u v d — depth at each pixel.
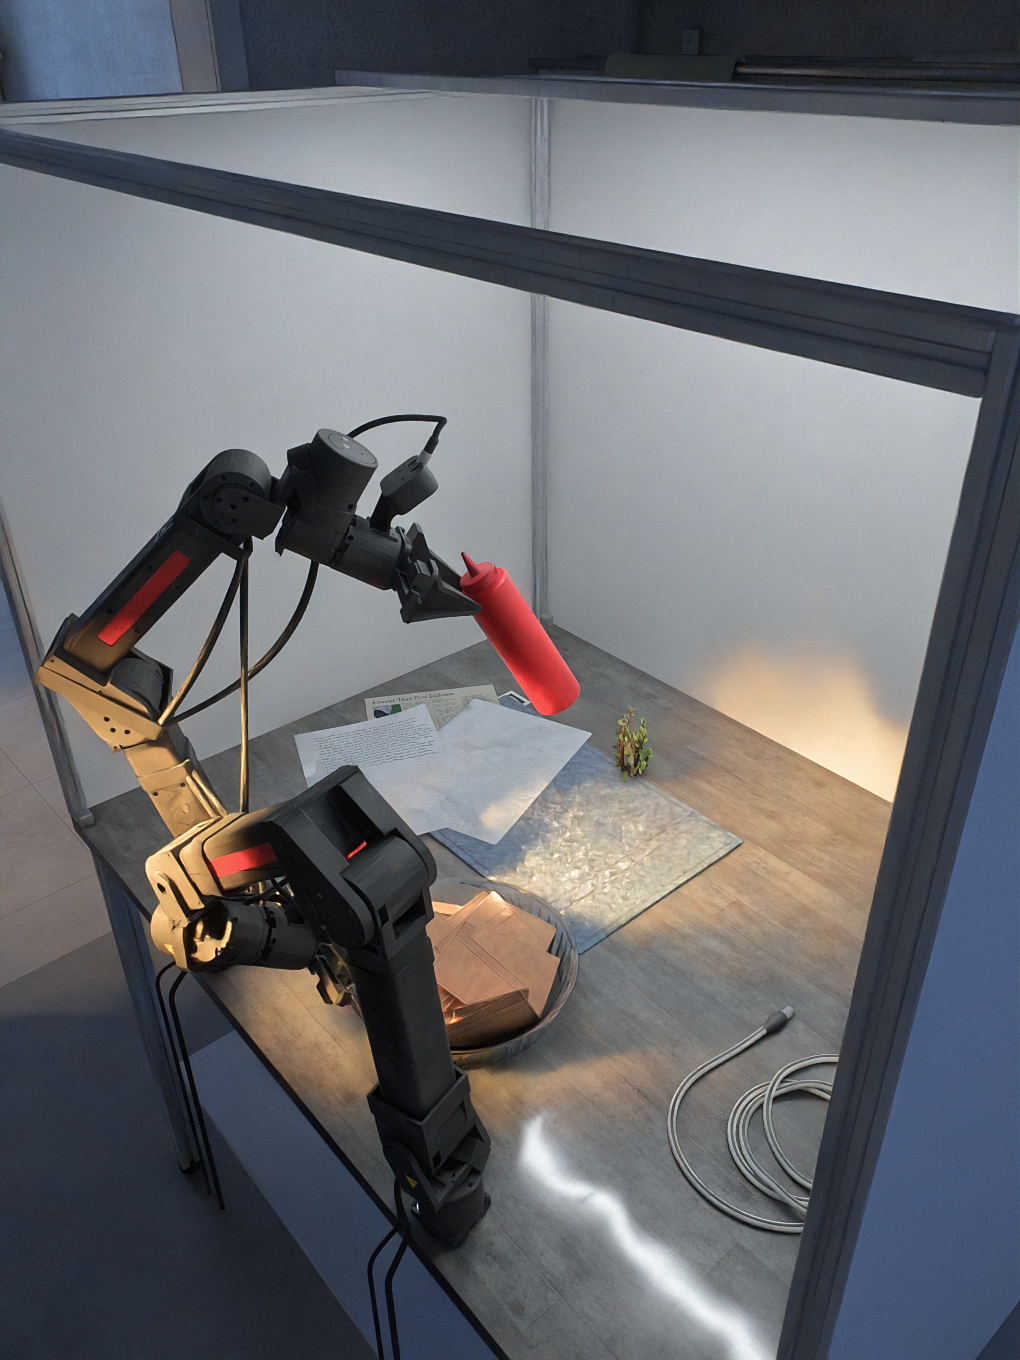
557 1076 1.126
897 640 1.406
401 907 0.824
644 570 1.726
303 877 0.813
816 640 1.508
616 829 1.459
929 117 0.813
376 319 1.514
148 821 1.492
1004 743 0.357
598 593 1.834
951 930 0.399
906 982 0.408
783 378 1.399
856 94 0.852
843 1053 0.448
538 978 1.179
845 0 1.987
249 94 1.263
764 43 2.132
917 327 0.313
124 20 3.937
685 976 1.241
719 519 1.567
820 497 1.419
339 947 1.064
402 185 1.460
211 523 0.977
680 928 1.306
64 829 2.697
